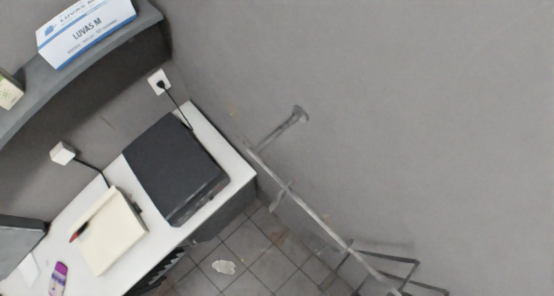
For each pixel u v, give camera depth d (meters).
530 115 0.092
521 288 0.166
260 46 0.290
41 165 0.547
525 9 0.063
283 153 0.537
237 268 1.555
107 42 0.364
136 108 0.803
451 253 0.258
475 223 0.189
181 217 0.737
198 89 0.776
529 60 0.076
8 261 0.504
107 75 0.587
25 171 0.494
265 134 0.542
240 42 0.321
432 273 0.344
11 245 0.495
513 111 0.102
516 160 0.117
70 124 0.575
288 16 0.210
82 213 0.764
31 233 0.574
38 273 0.605
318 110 0.298
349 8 0.154
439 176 0.199
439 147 0.177
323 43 0.204
